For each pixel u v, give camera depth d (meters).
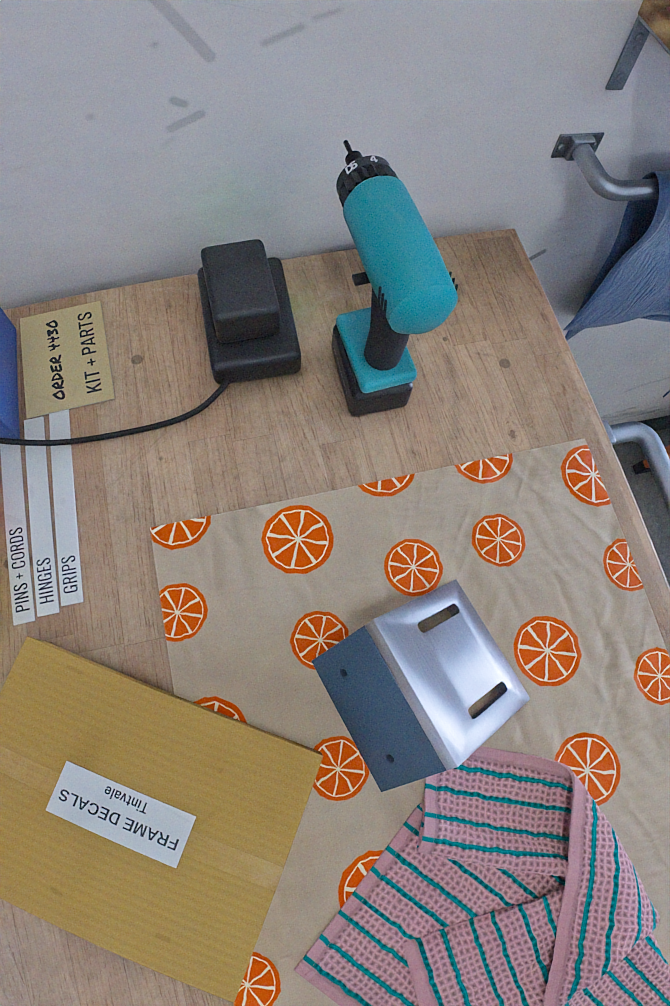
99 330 0.603
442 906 0.439
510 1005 0.407
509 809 0.466
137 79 0.438
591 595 0.535
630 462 1.596
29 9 0.362
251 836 0.422
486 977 0.416
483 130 0.564
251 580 0.523
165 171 0.528
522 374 0.613
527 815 0.465
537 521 0.557
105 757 0.436
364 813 0.464
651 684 0.509
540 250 0.768
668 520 1.543
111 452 0.560
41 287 0.623
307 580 0.526
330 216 0.632
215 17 0.406
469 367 0.613
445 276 0.397
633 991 0.414
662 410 1.489
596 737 0.492
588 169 0.582
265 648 0.504
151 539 0.533
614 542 0.554
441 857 0.452
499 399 0.601
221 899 0.406
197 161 0.527
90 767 0.432
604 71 0.518
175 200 0.563
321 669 0.488
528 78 0.514
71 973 0.410
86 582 0.516
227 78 0.457
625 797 0.475
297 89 0.481
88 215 0.552
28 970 0.408
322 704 0.491
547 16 0.455
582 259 0.806
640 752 0.489
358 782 0.471
